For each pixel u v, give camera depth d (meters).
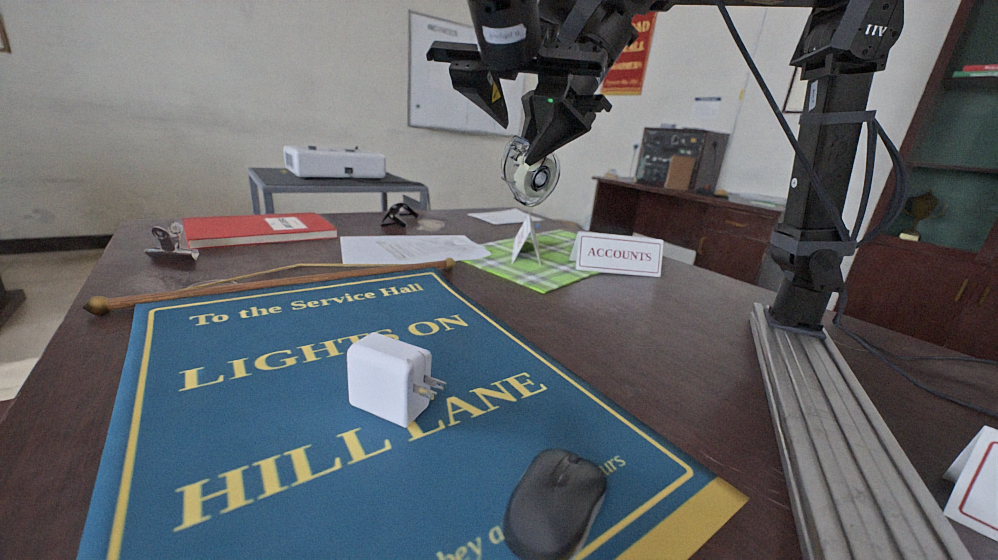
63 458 0.301
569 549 0.248
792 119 2.643
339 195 3.549
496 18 0.315
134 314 0.492
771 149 2.763
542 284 0.737
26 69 2.322
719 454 0.369
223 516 0.269
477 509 0.291
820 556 0.257
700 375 0.497
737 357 0.550
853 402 0.417
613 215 3.468
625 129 3.688
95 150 2.590
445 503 0.294
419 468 0.321
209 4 2.670
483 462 0.333
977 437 0.331
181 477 0.294
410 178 3.875
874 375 0.538
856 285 2.181
